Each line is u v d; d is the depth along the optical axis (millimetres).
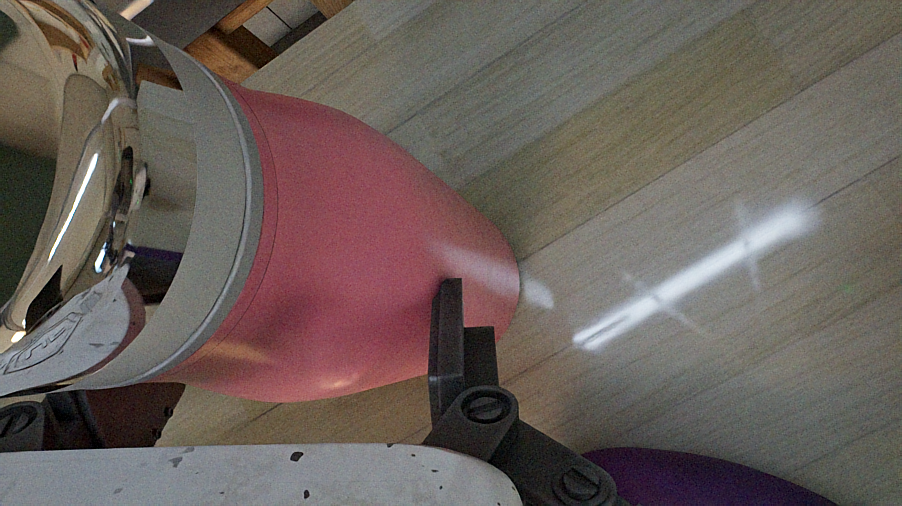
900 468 232
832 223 245
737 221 254
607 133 270
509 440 114
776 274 249
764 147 254
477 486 84
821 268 245
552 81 278
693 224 259
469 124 286
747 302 251
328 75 306
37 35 67
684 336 256
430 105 292
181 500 83
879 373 237
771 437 245
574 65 277
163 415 159
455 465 87
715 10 263
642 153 266
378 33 302
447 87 290
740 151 256
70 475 88
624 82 270
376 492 83
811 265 246
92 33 69
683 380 254
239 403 303
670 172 263
